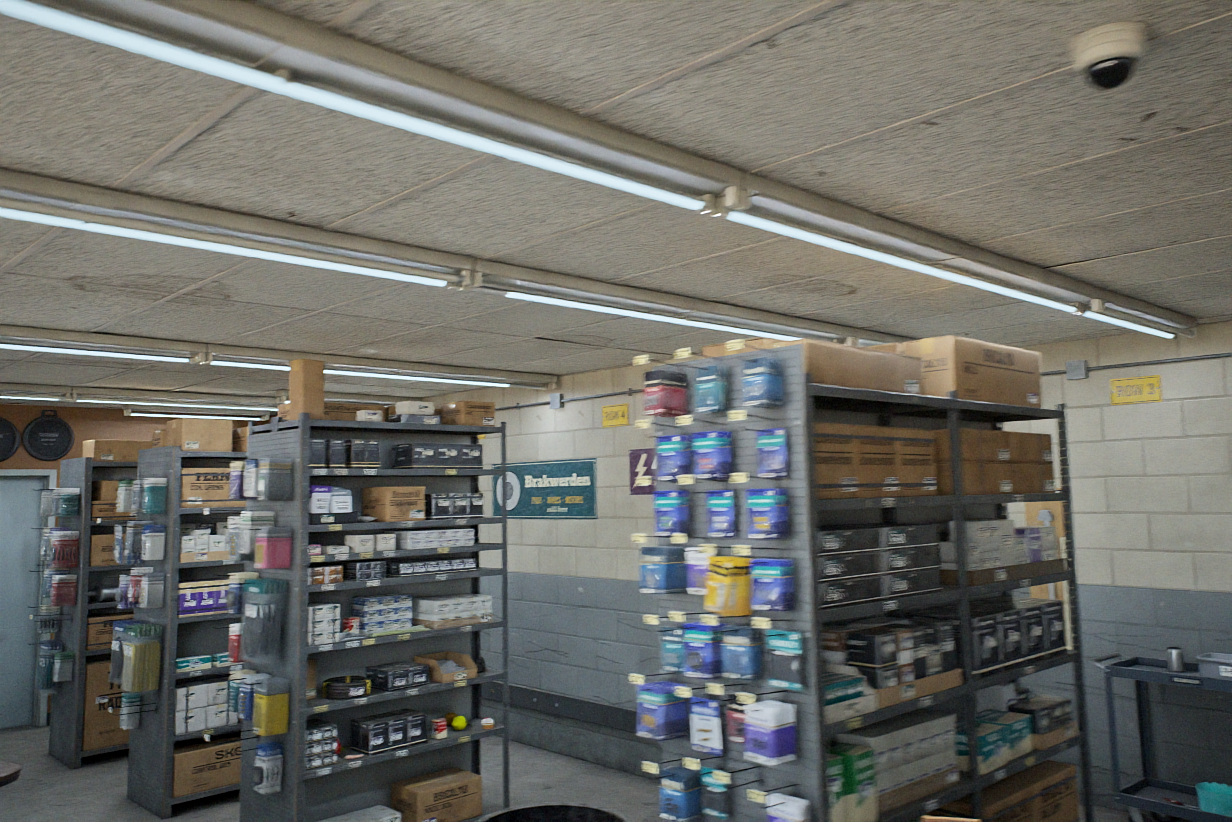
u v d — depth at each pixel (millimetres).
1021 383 3912
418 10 1720
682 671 3077
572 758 6673
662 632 3133
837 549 2930
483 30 1794
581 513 6737
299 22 1733
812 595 2783
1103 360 5637
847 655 3101
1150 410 5448
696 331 5165
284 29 1713
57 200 2581
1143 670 5007
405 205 2851
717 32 1821
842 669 3058
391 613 5101
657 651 6160
